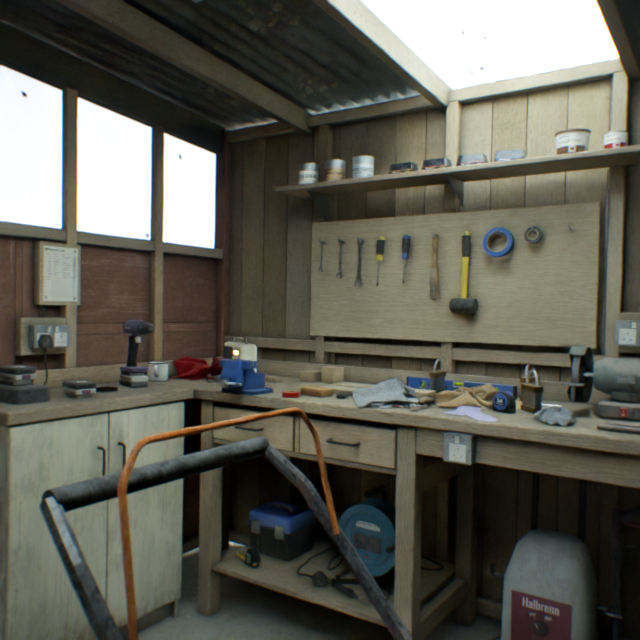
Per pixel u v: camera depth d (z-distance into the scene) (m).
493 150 2.546
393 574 2.468
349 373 2.851
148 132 2.956
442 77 2.591
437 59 2.444
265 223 3.188
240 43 2.411
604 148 2.169
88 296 2.659
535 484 2.165
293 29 2.285
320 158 2.945
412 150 2.741
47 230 2.458
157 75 2.756
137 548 2.326
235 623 2.479
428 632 2.190
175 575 2.485
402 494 2.054
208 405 2.521
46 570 2.026
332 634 2.409
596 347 2.341
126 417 2.267
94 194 2.722
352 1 1.970
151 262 2.915
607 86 2.315
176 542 2.484
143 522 2.345
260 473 3.218
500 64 2.432
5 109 2.394
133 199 2.893
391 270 2.734
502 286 2.470
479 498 2.590
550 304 2.371
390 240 2.735
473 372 2.599
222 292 3.279
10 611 1.932
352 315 2.843
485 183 2.565
